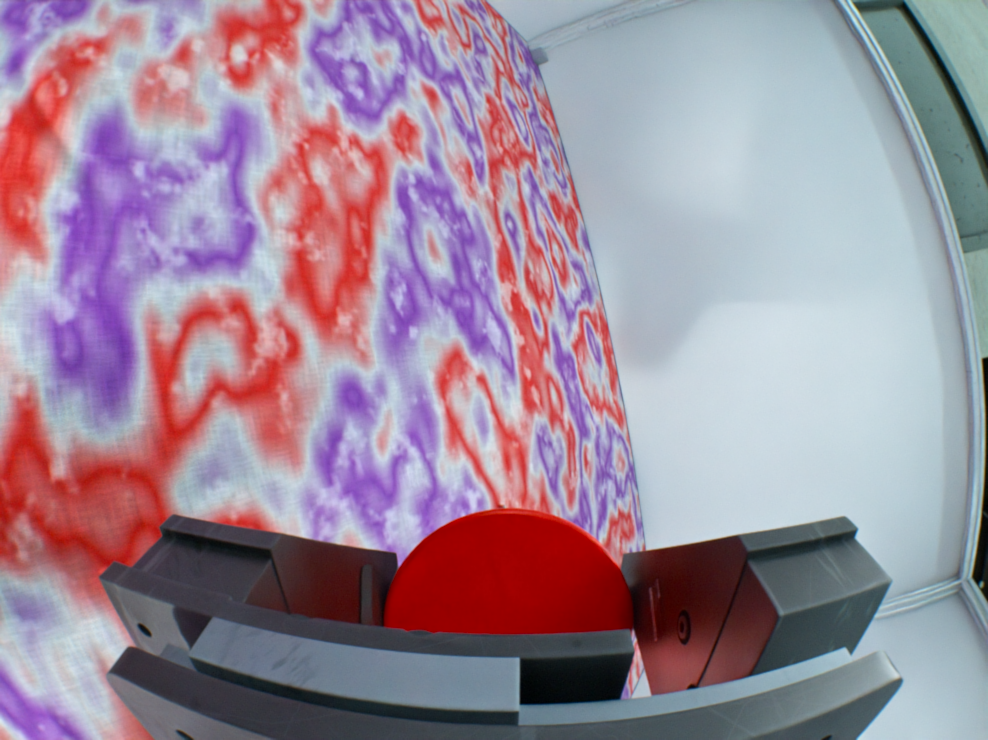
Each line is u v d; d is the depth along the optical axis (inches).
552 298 26.80
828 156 26.23
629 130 33.71
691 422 32.81
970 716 7.48
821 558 2.42
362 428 12.86
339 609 3.78
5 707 2.54
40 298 5.89
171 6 8.38
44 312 5.96
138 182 7.99
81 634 5.06
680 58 30.95
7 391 5.07
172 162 8.79
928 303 23.09
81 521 5.91
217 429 9.07
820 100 25.83
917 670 15.50
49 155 5.94
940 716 9.94
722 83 29.60
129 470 7.09
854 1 34.37
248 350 10.17
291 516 10.20
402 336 15.13
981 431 19.80
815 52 25.24
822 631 2.09
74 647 4.80
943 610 19.06
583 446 26.55
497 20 30.88
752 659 2.22
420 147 18.13
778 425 29.56
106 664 5.24
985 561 143.11
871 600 2.03
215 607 2.03
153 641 2.11
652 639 4.22
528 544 5.33
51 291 6.12
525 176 27.41
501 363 20.28
